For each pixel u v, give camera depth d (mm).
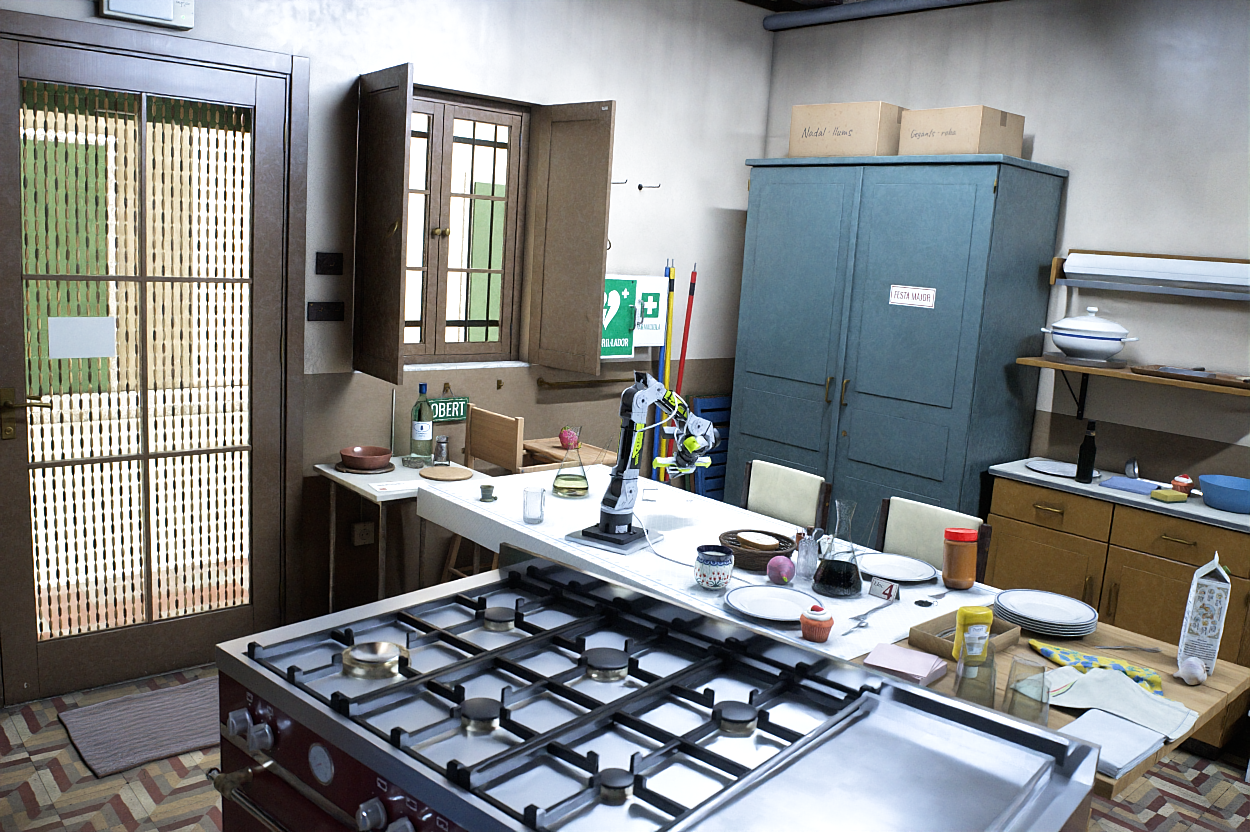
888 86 4483
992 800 1272
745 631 1700
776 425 4413
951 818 1225
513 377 4256
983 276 3629
